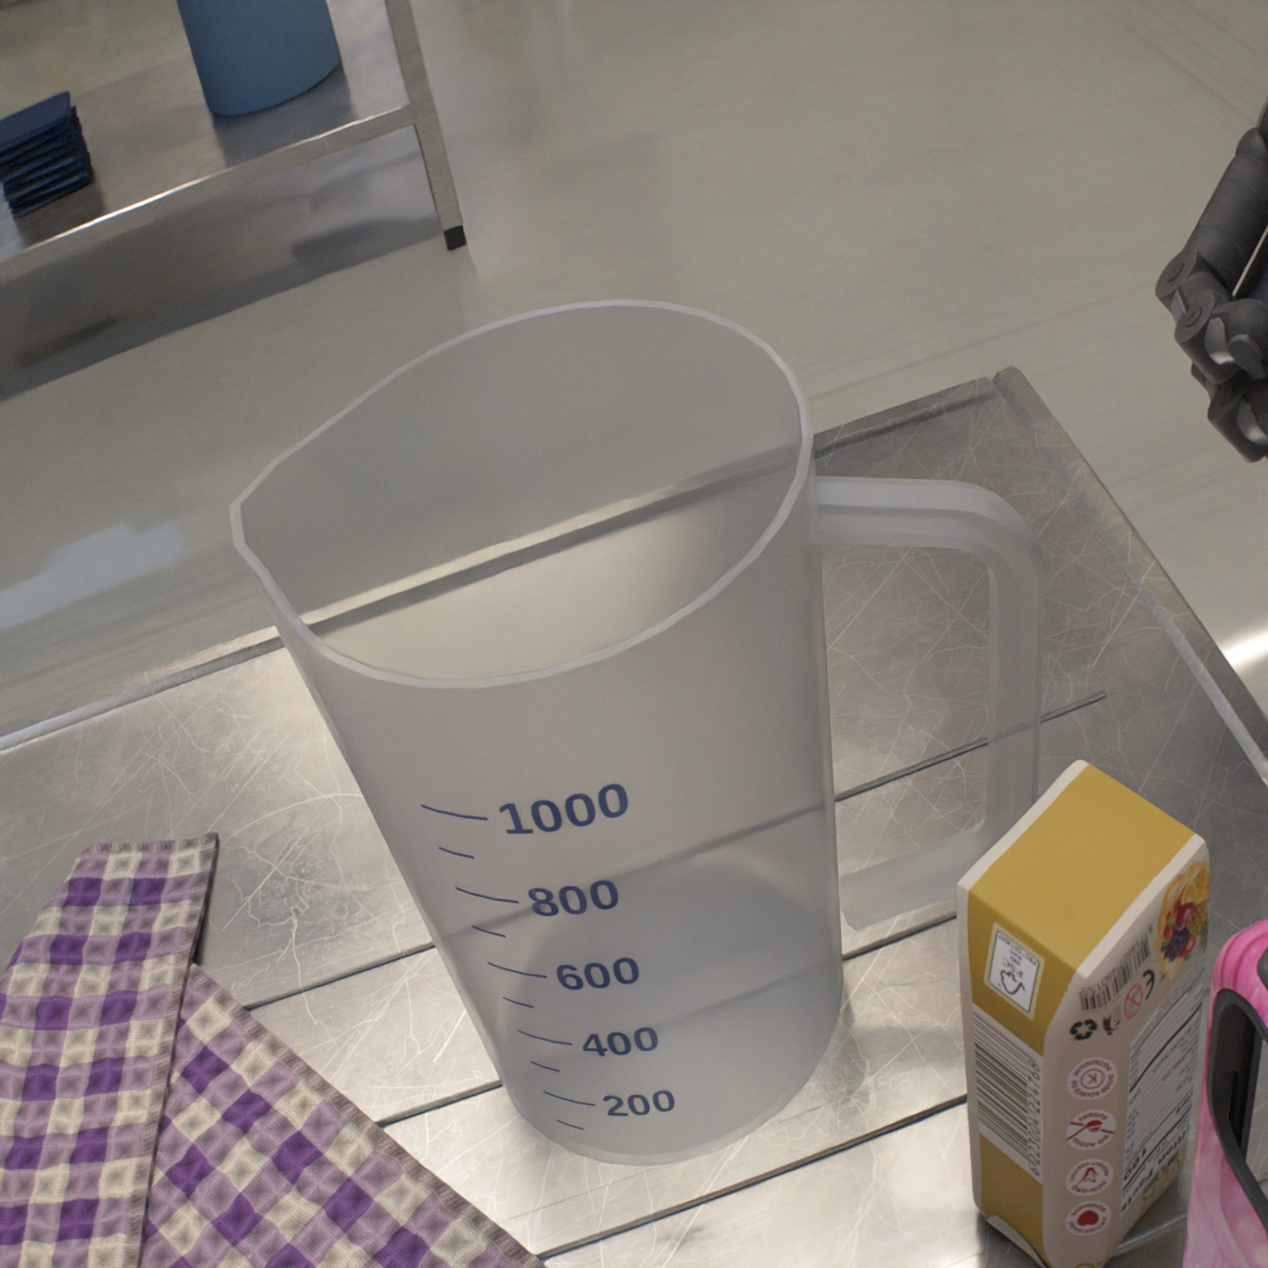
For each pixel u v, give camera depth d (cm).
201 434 249.1
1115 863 29.3
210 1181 40.7
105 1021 44.9
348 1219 39.2
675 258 255.9
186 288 287.4
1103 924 28.4
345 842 49.2
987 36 294.1
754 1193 38.0
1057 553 51.7
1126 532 51.3
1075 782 30.9
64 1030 44.9
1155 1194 33.7
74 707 56.2
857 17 311.1
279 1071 42.9
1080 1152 30.7
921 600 51.5
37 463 255.0
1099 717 46.4
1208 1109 23.1
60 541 236.6
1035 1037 29.2
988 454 56.1
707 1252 37.1
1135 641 48.2
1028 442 56.1
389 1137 40.8
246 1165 40.8
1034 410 56.8
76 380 272.3
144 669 209.7
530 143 298.3
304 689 54.8
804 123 281.4
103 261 305.3
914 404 58.5
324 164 312.8
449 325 255.8
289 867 48.9
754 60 305.2
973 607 50.8
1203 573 181.1
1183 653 47.3
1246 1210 22.4
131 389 265.0
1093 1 297.8
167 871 49.4
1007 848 30.1
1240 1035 23.0
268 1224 39.5
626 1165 39.3
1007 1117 31.6
